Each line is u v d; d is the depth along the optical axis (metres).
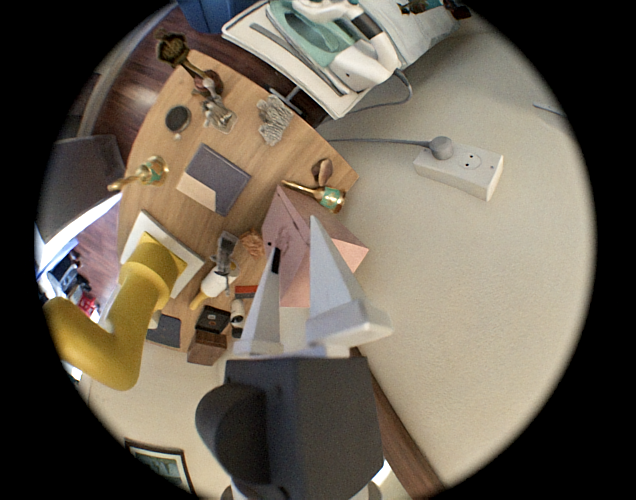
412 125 0.272
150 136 0.138
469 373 0.075
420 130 0.249
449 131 0.191
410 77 0.356
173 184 0.205
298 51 0.163
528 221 0.073
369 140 0.296
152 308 0.170
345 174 0.325
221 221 0.282
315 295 0.072
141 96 0.329
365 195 0.306
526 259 0.070
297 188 0.295
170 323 0.354
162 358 0.371
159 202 0.206
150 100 0.391
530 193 0.071
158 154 0.164
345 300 0.058
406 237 0.206
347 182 0.338
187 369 0.424
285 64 0.182
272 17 0.089
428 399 0.089
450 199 0.169
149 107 0.418
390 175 0.274
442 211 0.175
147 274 0.181
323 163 0.256
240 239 0.296
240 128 0.207
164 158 0.173
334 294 0.064
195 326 0.378
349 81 0.195
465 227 0.143
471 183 0.129
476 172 0.122
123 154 0.472
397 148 0.285
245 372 0.051
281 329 0.324
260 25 0.104
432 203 0.190
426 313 0.145
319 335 0.052
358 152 0.394
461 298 0.121
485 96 0.119
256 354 0.080
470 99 0.152
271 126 0.200
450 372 0.091
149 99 0.382
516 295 0.070
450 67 0.202
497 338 0.071
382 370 0.147
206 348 0.400
